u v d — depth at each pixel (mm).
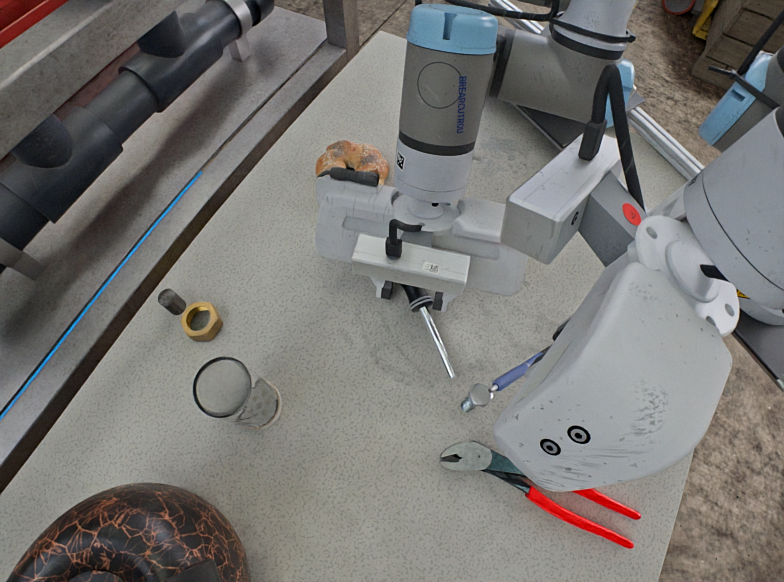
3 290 471
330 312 453
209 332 423
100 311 471
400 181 344
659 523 370
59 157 424
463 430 406
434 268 325
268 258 477
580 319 202
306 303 456
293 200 510
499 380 355
